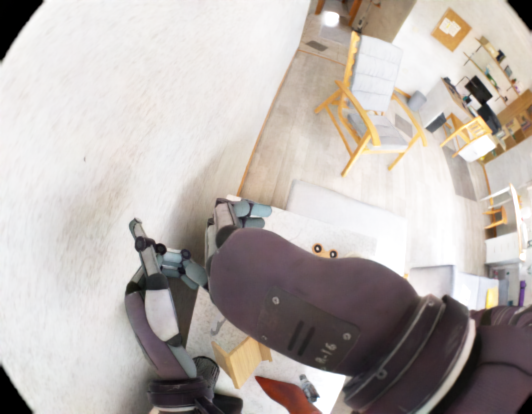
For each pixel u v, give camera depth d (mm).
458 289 1048
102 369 181
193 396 97
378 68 1110
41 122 68
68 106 96
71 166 132
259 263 78
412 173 1813
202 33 270
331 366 59
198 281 152
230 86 569
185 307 751
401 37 1421
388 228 1570
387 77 1193
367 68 1109
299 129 1726
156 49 187
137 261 337
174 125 350
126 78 166
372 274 63
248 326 82
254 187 1509
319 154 1676
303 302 65
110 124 177
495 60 642
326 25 2780
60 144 105
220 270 88
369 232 1533
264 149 1615
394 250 1522
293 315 66
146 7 110
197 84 366
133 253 318
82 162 149
